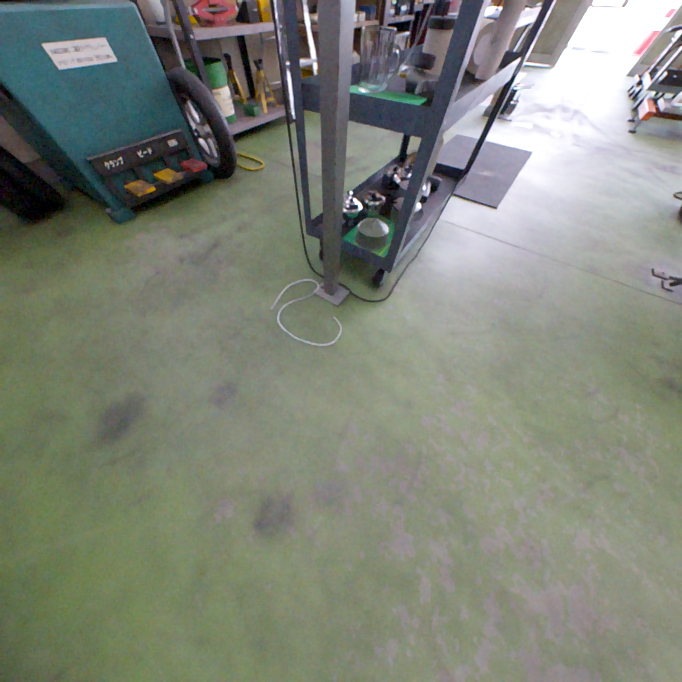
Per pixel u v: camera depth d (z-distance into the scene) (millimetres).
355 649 371
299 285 815
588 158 1440
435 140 386
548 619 390
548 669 361
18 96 664
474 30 287
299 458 518
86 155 826
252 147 1489
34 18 625
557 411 581
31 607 392
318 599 400
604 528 456
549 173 1320
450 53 310
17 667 358
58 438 537
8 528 448
